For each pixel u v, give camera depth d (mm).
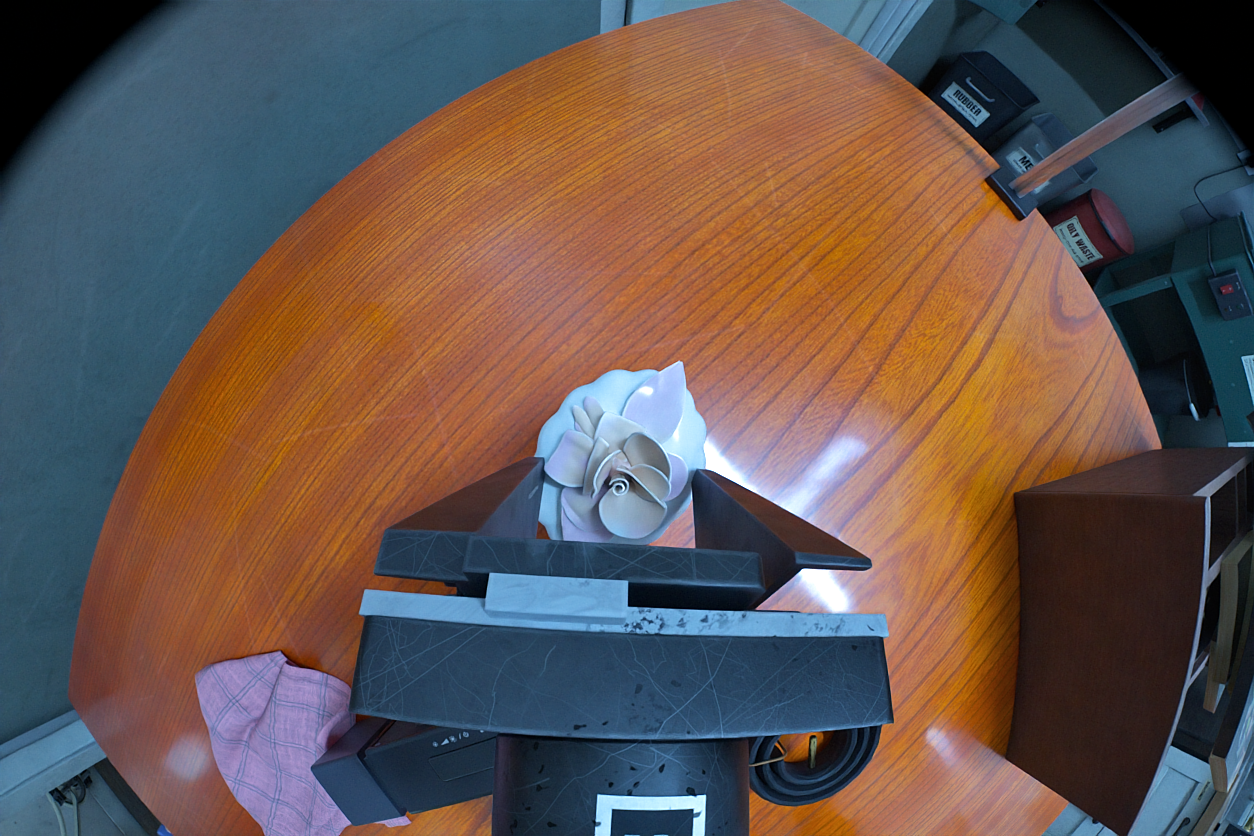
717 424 249
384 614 67
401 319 225
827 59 201
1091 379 265
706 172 223
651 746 66
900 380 253
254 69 96
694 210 227
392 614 67
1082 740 212
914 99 211
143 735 246
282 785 251
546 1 182
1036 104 474
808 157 223
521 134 208
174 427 216
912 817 309
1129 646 171
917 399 255
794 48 198
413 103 247
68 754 307
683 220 228
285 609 244
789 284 239
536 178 216
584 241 227
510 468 136
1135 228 547
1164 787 428
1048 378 261
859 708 68
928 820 312
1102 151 422
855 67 203
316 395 227
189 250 207
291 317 216
